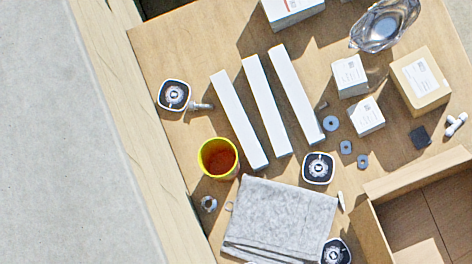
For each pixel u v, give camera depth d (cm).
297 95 286.4
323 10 291.6
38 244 179.5
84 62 181.7
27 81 181.4
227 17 291.4
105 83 212.2
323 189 288.2
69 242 179.5
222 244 286.6
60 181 180.2
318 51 290.8
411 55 281.1
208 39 291.0
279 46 287.3
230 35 291.1
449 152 285.0
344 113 289.6
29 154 180.5
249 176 286.3
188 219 262.8
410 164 288.7
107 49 236.6
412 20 284.1
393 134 289.2
